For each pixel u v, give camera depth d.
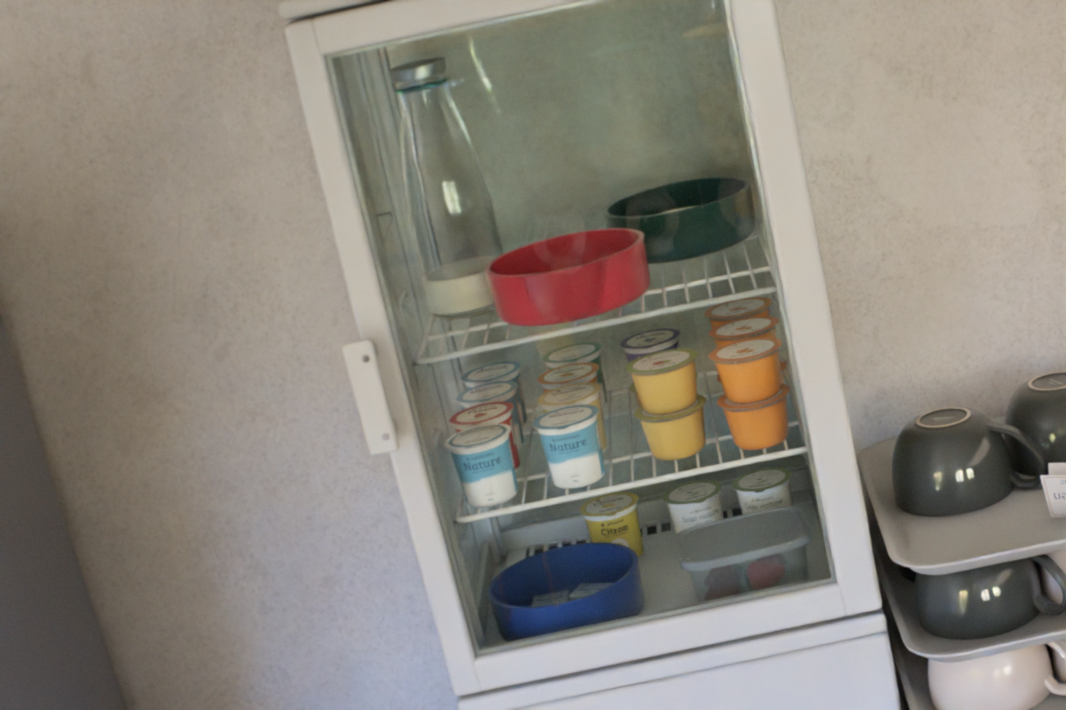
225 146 2.042
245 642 2.240
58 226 2.047
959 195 1.996
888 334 2.038
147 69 2.003
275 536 2.200
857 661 1.848
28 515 2.006
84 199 2.041
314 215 2.081
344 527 2.207
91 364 2.104
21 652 1.909
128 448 2.142
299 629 2.243
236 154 2.047
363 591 2.237
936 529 1.845
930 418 1.905
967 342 2.052
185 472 2.160
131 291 2.082
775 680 1.844
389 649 2.265
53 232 2.048
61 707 1.991
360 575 2.229
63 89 1.997
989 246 2.019
